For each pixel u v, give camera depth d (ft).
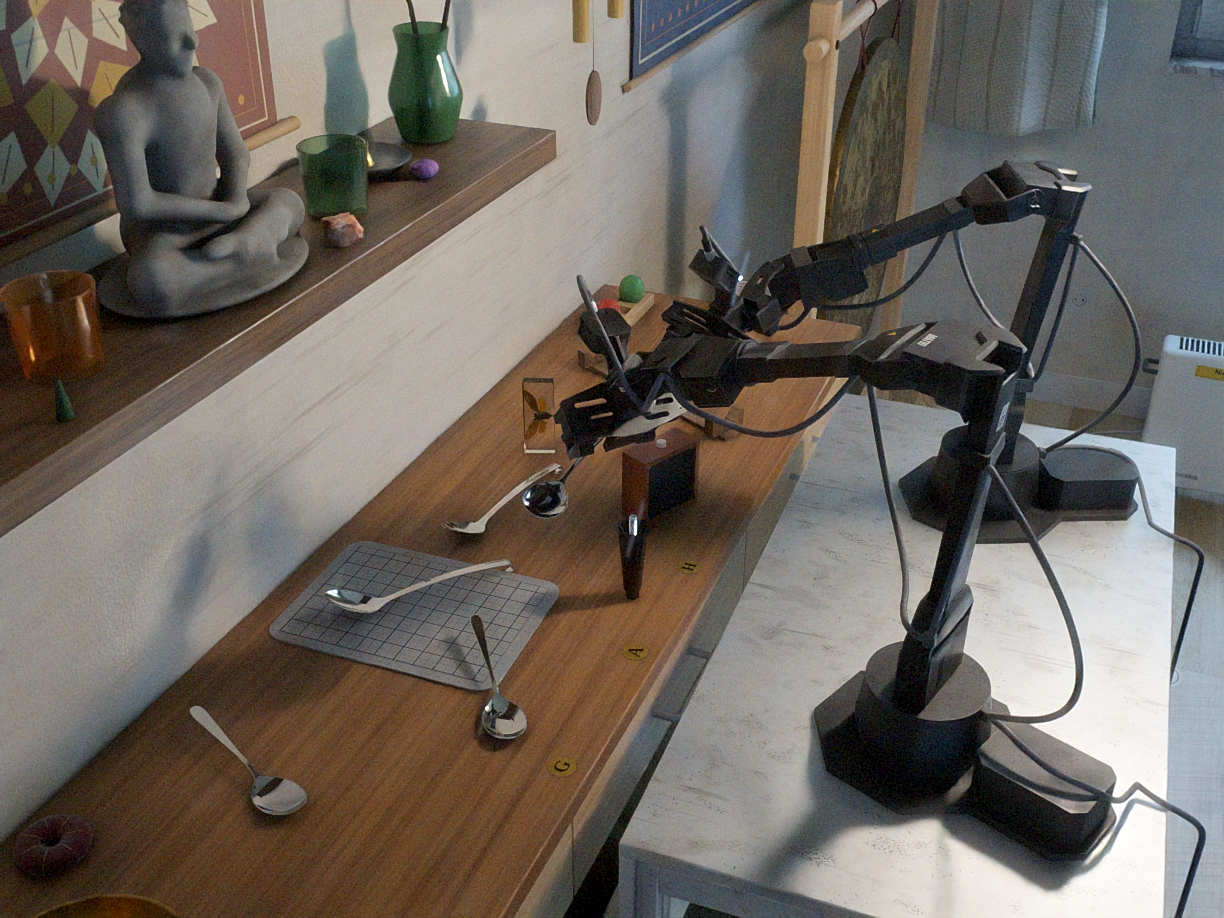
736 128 10.129
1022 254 11.837
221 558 5.057
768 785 4.278
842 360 3.929
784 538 5.511
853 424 6.356
